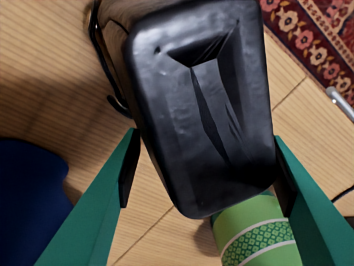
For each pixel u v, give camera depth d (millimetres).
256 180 102
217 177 96
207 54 77
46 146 214
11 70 177
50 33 170
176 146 85
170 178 90
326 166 313
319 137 283
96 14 149
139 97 76
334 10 1219
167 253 336
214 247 353
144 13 71
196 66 77
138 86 74
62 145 217
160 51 72
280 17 1179
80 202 81
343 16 1247
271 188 312
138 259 328
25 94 187
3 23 161
